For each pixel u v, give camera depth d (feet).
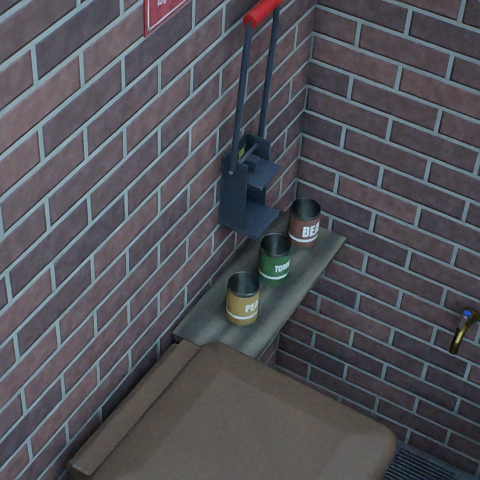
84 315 7.028
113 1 5.870
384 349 10.358
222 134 7.850
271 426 7.510
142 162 6.912
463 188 8.767
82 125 6.090
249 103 8.065
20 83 5.408
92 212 6.587
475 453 10.564
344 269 10.002
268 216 8.481
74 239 6.519
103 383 7.705
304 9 8.296
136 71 6.390
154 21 6.326
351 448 7.426
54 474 7.569
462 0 7.786
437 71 8.245
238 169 7.990
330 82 8.825
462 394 10.173
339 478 7.261
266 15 7.203
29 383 6.724
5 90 5.320
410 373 10.369
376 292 9.965
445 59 8.147
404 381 10.478
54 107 5.766
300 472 7.258
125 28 6.090
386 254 9.624
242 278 8.485
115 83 6.230
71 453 7.686
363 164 9.154
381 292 9.932
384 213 9.355
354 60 8.577
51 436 7.292
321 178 9.489
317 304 10.468
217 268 8.803
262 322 8.557
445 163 8.713
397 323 10.062
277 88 8.437
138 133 6.713
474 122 8.344
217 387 7.726
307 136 9.289
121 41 6.107
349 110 8.894
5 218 5.765
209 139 7.684
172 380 7.853
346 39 8.498
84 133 6.143
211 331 8.468
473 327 9.603
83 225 6.551
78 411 7.517
